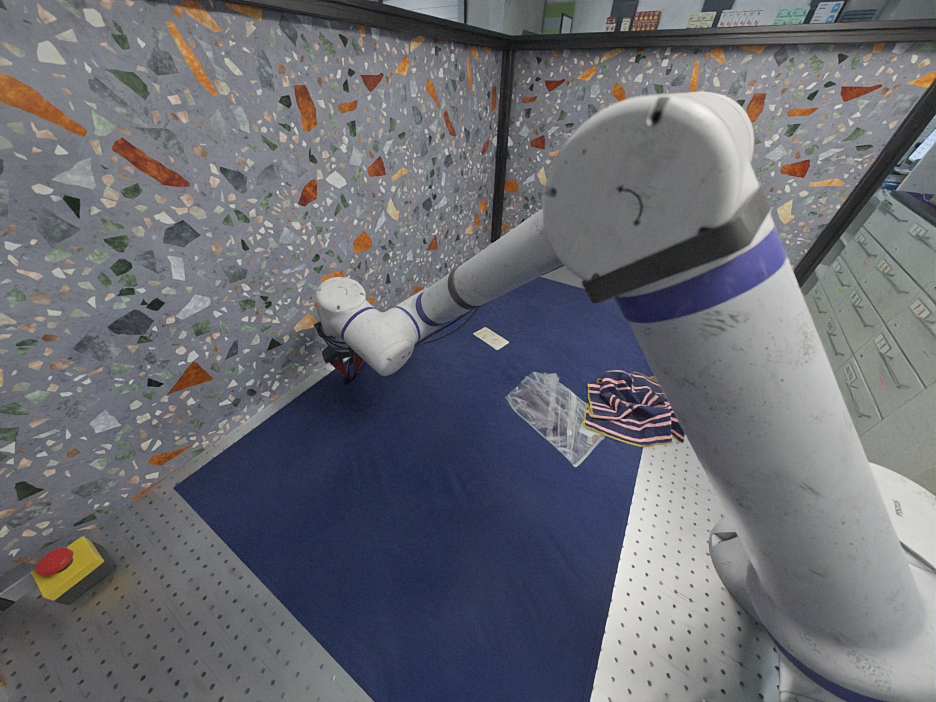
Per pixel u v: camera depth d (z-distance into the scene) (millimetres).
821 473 245
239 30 578
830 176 1016
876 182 951
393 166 990
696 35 983
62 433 562
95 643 519
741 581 567
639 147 187
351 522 667
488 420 874
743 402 242
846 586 271
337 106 777
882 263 1690
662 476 759
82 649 514
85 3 435
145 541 634
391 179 1001
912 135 875
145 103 512
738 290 216
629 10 4090
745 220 186
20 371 497
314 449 796
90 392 575
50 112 441
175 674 494
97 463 618
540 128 1366
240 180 659
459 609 560
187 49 531
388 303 1195
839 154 983
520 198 1574
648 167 190
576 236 236
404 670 501
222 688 484
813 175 1034
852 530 255
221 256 677
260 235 729
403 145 995
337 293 670
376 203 983
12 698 472
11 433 511
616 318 1266
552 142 1371
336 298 663
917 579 314
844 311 1839
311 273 874
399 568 605
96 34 451
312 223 826
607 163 201
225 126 608
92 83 462
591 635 537
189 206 603
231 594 572
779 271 218
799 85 952
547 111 1319
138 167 530
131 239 552
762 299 217
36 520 572
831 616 290
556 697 482
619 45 1077
